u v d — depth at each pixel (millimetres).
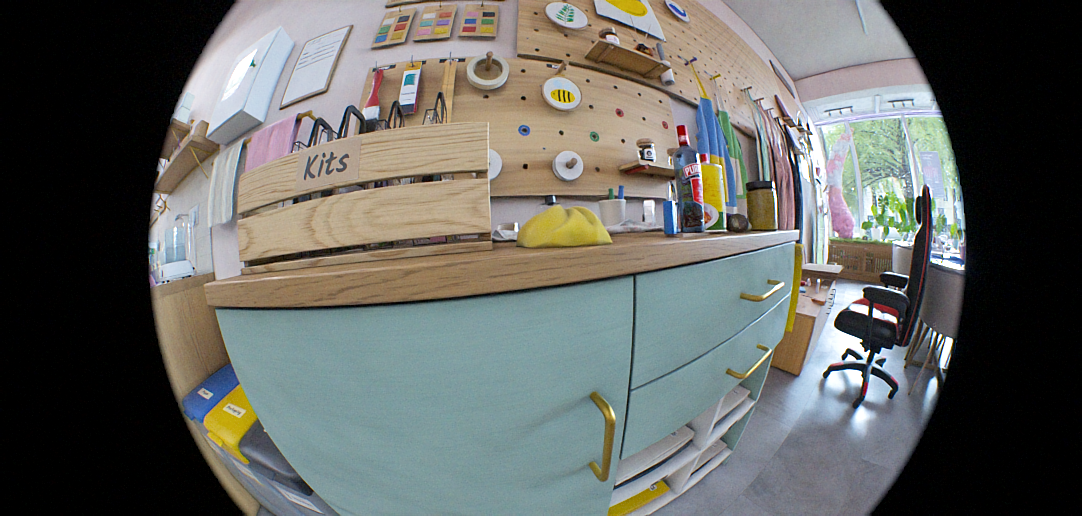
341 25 311
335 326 125
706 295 255
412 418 149
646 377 231
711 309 262
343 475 110
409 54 452
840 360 658
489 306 169
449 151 196
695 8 838
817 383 634
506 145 553
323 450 105
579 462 213
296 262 143
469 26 483
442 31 458
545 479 200
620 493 312
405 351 148
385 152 174
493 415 175
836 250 2251
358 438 127
